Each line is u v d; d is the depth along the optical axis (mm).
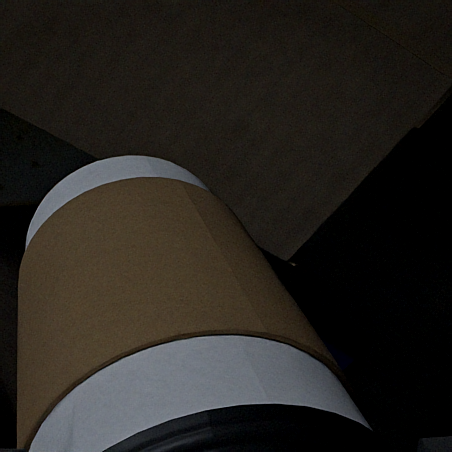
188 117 375
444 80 350
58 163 550
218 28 348
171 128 379
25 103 378
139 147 386
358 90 358
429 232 570
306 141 376
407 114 362
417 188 551
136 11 347
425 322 614
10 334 661
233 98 367
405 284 596
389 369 642
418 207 559
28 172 556
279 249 411
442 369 637
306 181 387
